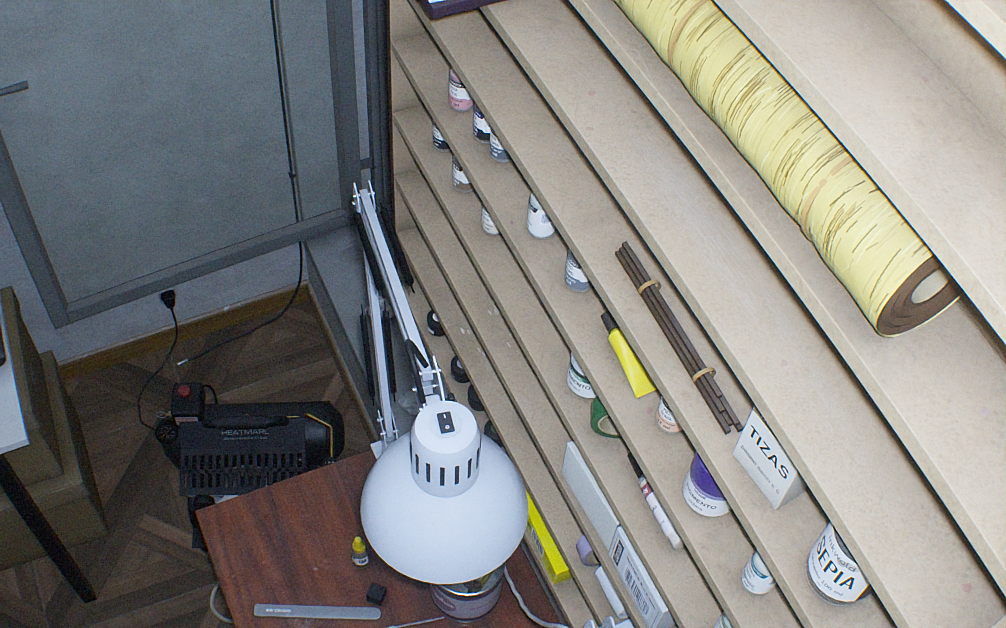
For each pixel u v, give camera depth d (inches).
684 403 28.22
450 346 52.79
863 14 19.84
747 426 26.09
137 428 99.79
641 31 24.05
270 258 103.31
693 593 33.24
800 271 20.89
